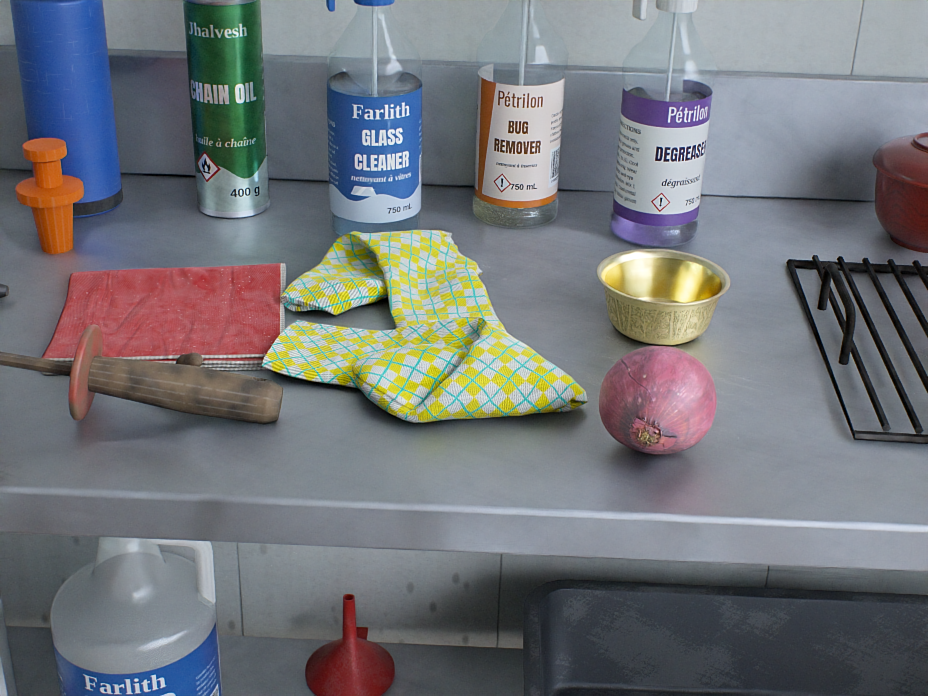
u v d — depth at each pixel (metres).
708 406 0.808
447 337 0.932
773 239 1.167
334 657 1.432
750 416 0.888
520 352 0.888
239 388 0.846
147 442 0.839
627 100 1.103
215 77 1.114
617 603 1.406
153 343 0.943
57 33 1.087
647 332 0.961
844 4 1.188
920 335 1.004
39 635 1.506
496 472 0.818
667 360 0.805
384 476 0.811
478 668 1.476
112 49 1.223
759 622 1.409
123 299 1.009
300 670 1.466
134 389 0.843
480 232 1.163
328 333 0.963
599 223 1.189
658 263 1.022
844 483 0.818
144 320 0.979
